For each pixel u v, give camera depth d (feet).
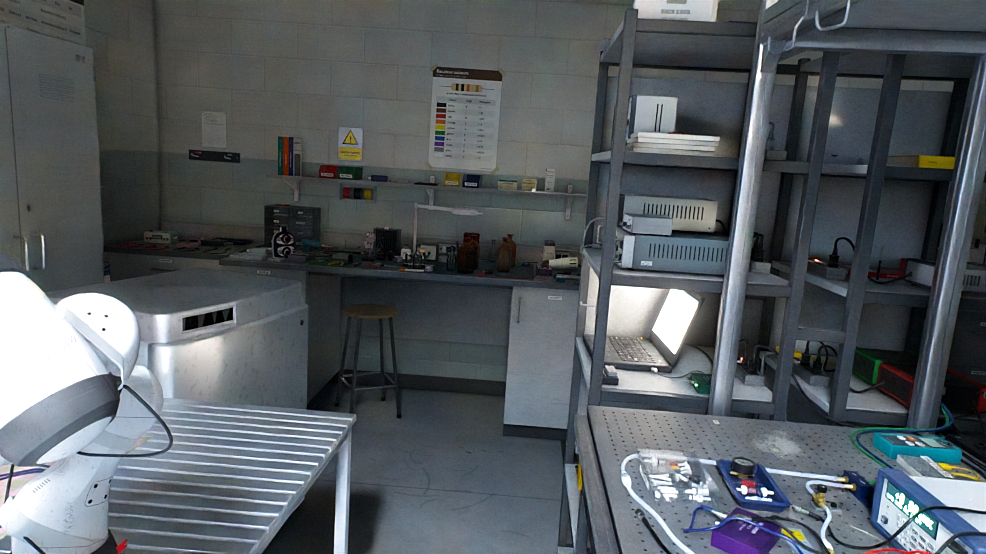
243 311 7.585
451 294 13.785
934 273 5.478
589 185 7.458
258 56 13.309
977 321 11.225
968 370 11.370
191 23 13.277
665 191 7.519
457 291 13.767
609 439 4.856
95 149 9.327
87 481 2.985
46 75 8.341
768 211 7.492
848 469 4.633
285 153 12.960
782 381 5.808
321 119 13.447
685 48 6.180
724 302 5.526
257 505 4.414
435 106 13.268
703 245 5.924
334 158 13.565
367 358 14.250
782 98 7.282
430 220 13.667
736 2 12.637
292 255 11.652
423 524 9.055
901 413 5.868
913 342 7.549
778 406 5.848
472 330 13.890
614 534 3.680
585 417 5.361
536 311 11.456
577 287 11.239
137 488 4.551
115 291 7.556
